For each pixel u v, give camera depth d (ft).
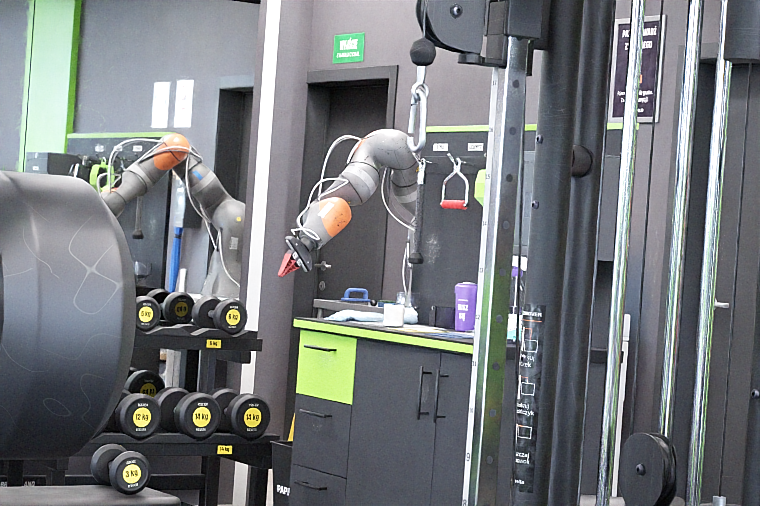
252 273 25.841
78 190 2.920
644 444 10.619
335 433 21.503
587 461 19.631
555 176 11.334
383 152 23.140
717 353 25.410
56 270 2.787
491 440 9.995
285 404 34.066
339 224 22.579
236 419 23.568
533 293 11.362
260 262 25.899
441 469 19.704
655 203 25.843
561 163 11.341
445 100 30.234
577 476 11.837
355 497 21.074
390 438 20.545
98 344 2.814
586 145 11.768
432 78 30.580
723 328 25.339
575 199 11.781
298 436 22.191
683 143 11.803
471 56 9.829
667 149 25.696
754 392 9.738
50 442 2.880
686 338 25.591
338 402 21.516
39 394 2.793
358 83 33.020
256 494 23.923
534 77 28.293
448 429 19.637
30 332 2.765
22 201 2.836
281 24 25.907
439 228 22.643
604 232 19.678
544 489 11.384
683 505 13.162
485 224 10.022
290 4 25.967
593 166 11.757
